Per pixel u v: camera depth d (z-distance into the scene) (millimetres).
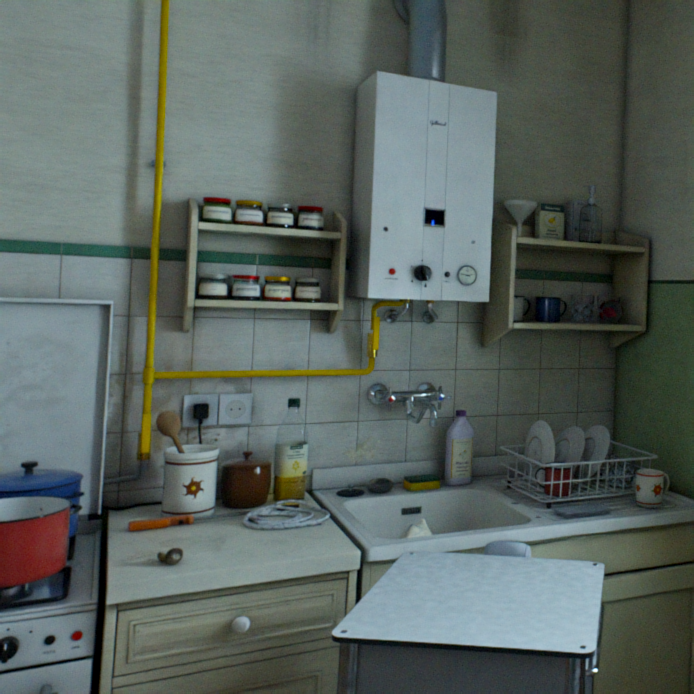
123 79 2150
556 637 1370
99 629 2133
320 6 2389
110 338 2080
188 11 2223
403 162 2273
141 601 1644
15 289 2035
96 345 2080
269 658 1766
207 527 1980
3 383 1985
